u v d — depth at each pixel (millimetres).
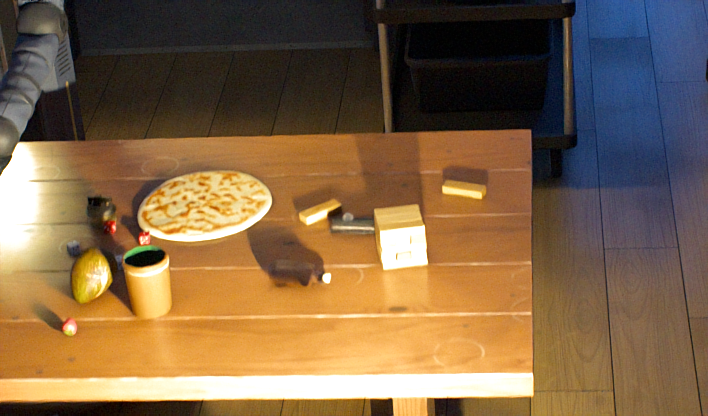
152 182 3364
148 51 5665
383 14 4509
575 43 5491
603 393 3945
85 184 3376
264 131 5140
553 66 5057
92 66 5604
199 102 5331
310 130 5124
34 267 3129
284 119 5195
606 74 5293
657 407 3887
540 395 3956
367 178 3316
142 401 4046
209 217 3216
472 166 3326
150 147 3486
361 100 5264
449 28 5219
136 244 3172
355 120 5157
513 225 3133
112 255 3014
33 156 3489
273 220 3209
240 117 5227
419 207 3211
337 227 3144
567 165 4839
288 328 2907
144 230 3212
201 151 3456
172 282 3054
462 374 2762
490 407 3931
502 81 4789
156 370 2832
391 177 3313
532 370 2758
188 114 5268
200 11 5911
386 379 2776
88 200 3235
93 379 2825
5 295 3057
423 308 2928
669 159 4826
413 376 2769
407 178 3305
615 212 4608
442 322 2889
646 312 4205
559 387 3976
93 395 2839
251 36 5711
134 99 5381
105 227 3205
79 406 3952
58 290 3059
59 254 3161
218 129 5171
